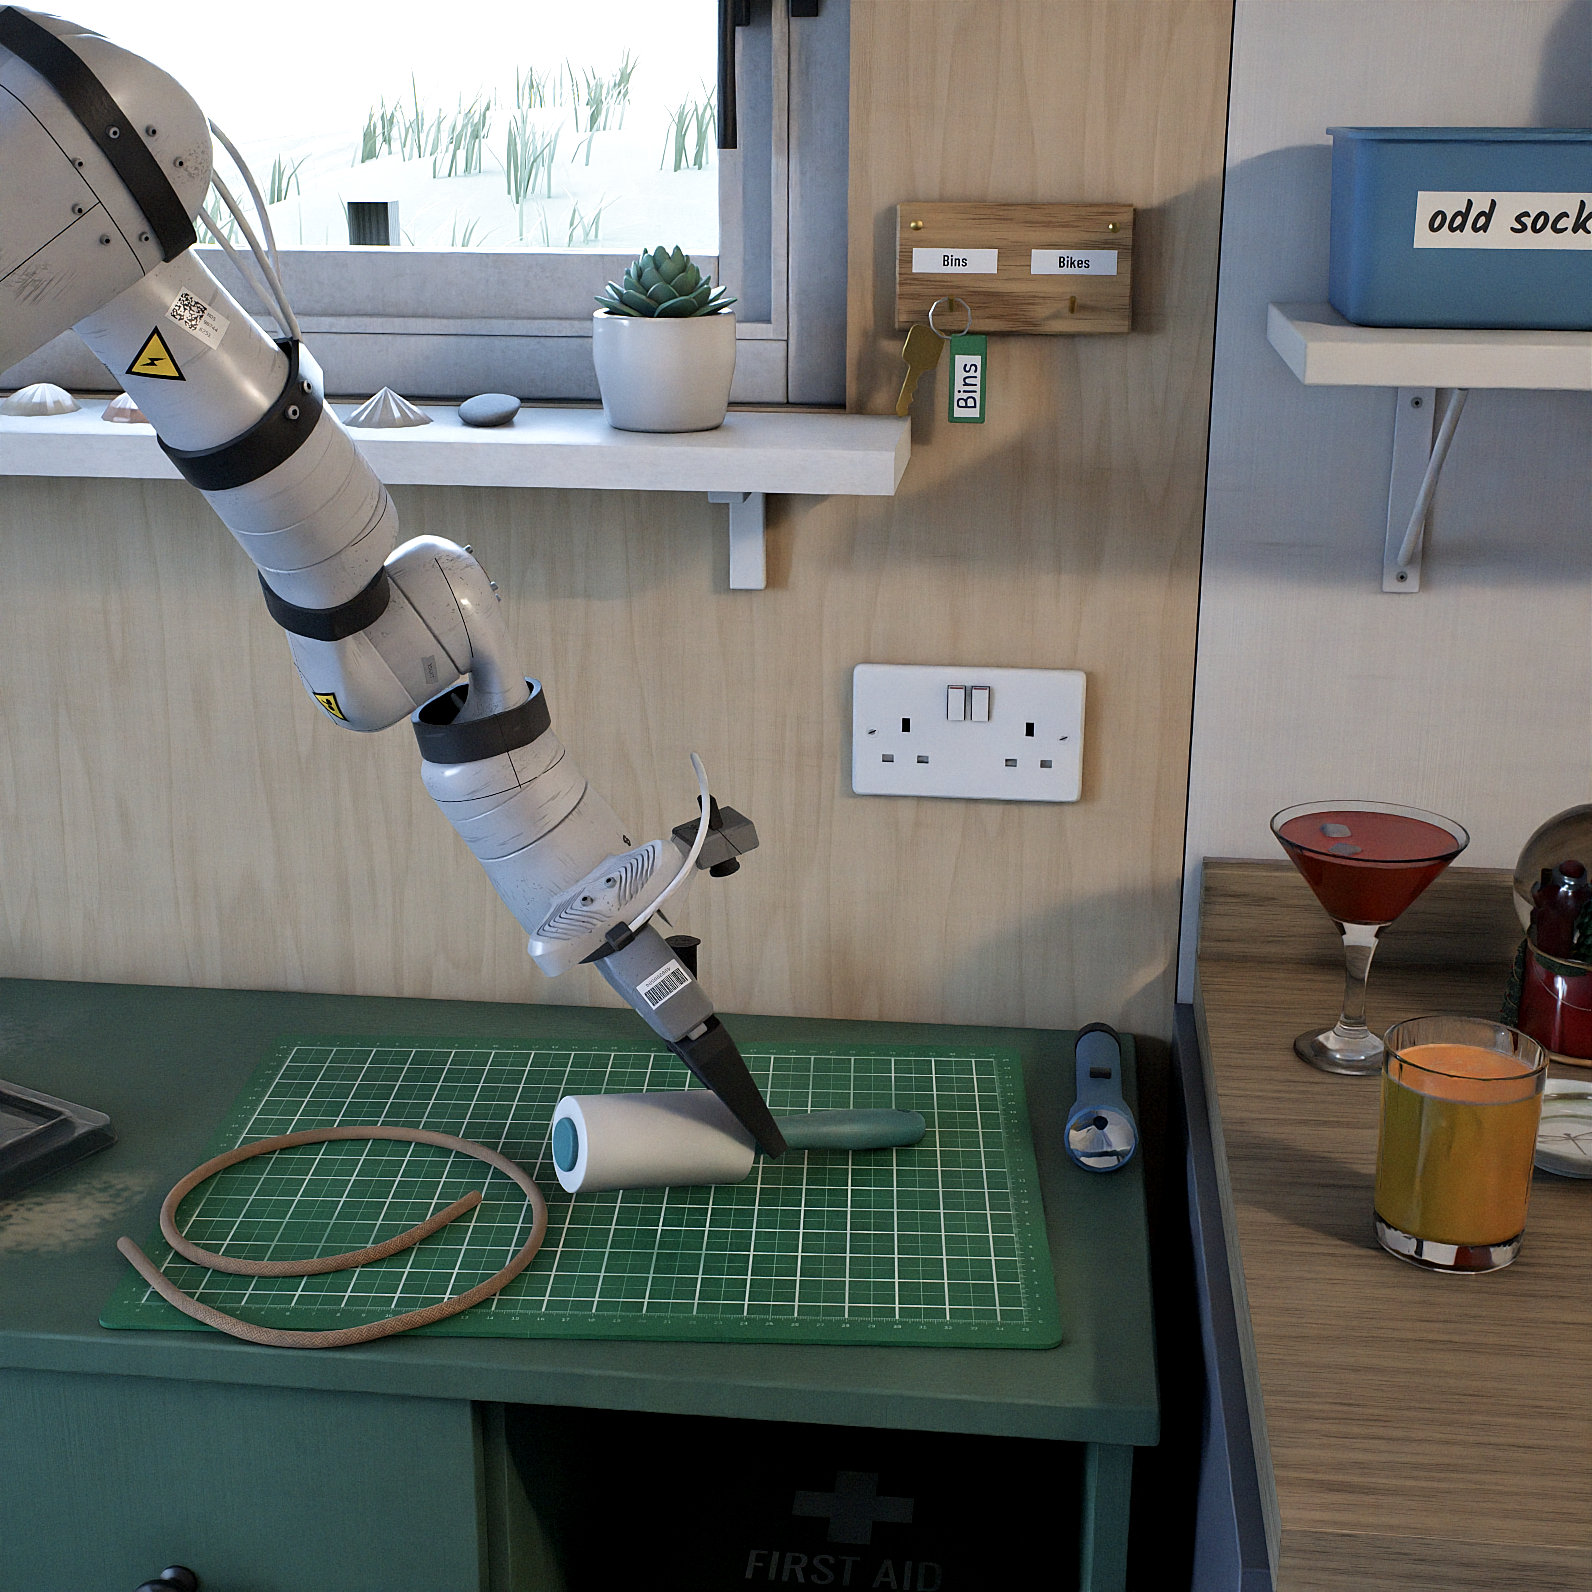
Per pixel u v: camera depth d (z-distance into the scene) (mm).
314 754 1492
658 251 1288
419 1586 1152
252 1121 1340
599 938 1122
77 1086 1394
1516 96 1286
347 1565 1153
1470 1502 888
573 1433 1318
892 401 1379
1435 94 1291
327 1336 1103
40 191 823
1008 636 1414
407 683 1098
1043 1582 1419
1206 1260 1149
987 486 1388
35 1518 1167
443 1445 1124
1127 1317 1137
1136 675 1412
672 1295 1149
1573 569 1361
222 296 977
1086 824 1445
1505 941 1417
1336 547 1374
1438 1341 1003
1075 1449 1504
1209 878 1427
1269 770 1420
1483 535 1361
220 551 1457
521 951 1517
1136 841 1444
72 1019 1494
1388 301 1181
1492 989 1395
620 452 1265
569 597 1440
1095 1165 1287
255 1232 1211
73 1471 1155
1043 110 1318
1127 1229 1224
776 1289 1155
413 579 1093
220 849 1520
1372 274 1178
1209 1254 1155
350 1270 1172
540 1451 1228
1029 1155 1301
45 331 856
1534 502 1352
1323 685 1400
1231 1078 1268
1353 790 1418
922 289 1343
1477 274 1172
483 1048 1443
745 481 1262
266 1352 1106
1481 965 1423
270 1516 1149
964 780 1436
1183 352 1350
